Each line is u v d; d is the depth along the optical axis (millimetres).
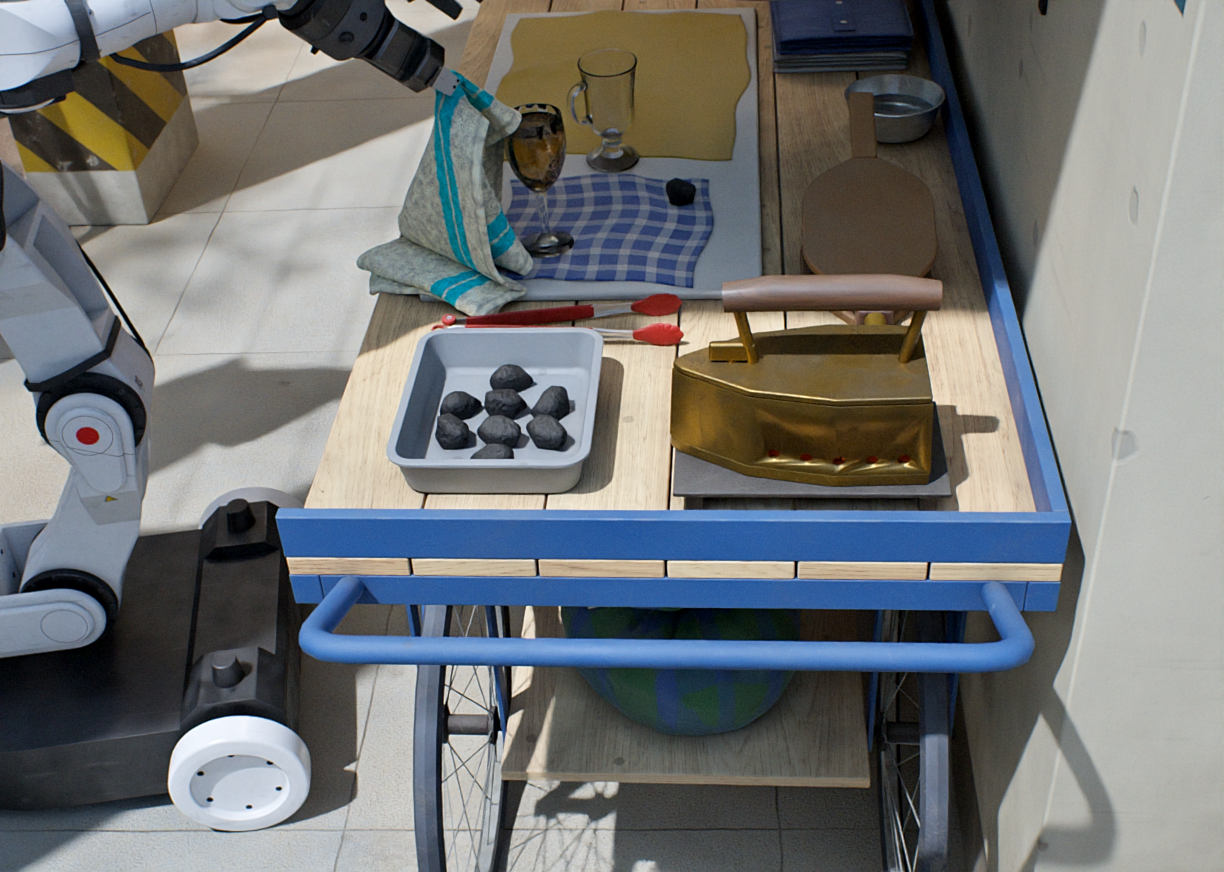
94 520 2164
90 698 2257
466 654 1263
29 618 2204
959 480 1481
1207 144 1122
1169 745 1511
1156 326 1220
